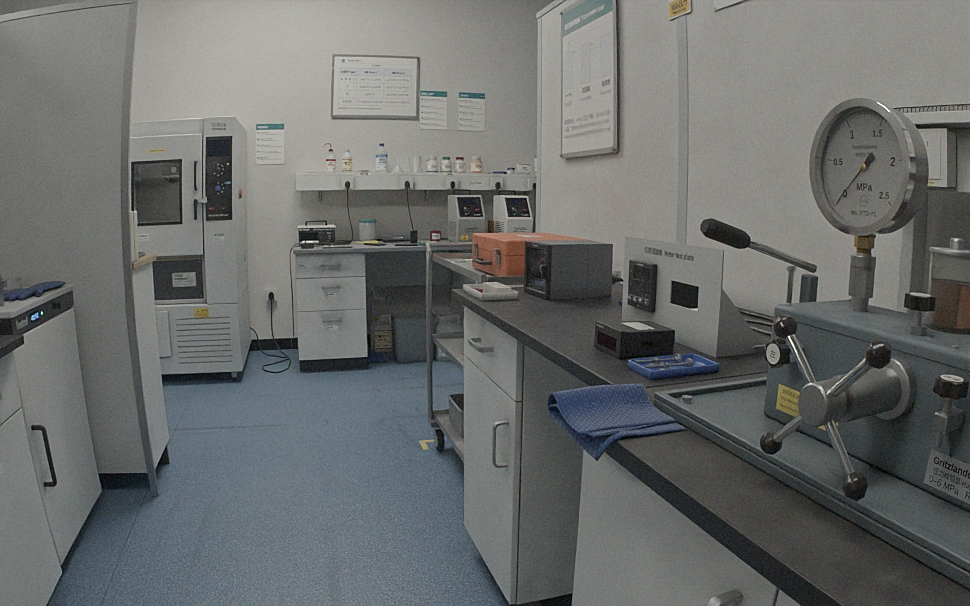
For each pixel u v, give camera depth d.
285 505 2.166
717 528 0.494
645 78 1.914
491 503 1.613
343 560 1.830
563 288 1.633
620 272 2.042
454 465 2.595
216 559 1.756
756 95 1.418
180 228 3.395
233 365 3.615
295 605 1.571
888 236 1.066
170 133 3.329
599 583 0.788
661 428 0.699
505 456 1.484
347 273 3.889
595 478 0.800
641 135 1.968
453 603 1.633
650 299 1.212
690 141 1.711
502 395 1.490
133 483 2.201
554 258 1.610
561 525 1.497
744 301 1.525
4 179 1.772
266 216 4.342
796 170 1.312
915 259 0.950
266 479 2.370
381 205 4.587
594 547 0.803
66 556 1.606
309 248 3.822
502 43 4.659
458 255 2.701
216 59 4.037
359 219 4.554
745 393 0.785
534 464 1.444
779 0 1.284
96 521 1.862
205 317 3.520
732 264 1.567
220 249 3.490
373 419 3.126
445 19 4.496
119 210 1.943
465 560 1.864
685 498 0.542
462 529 2.060
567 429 0.735
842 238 1.191
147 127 3.277
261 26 4.095
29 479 1.292
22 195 1.808
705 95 1.621
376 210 4.582
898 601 0.335
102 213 1.924
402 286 4.732
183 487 2.225
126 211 1.949
